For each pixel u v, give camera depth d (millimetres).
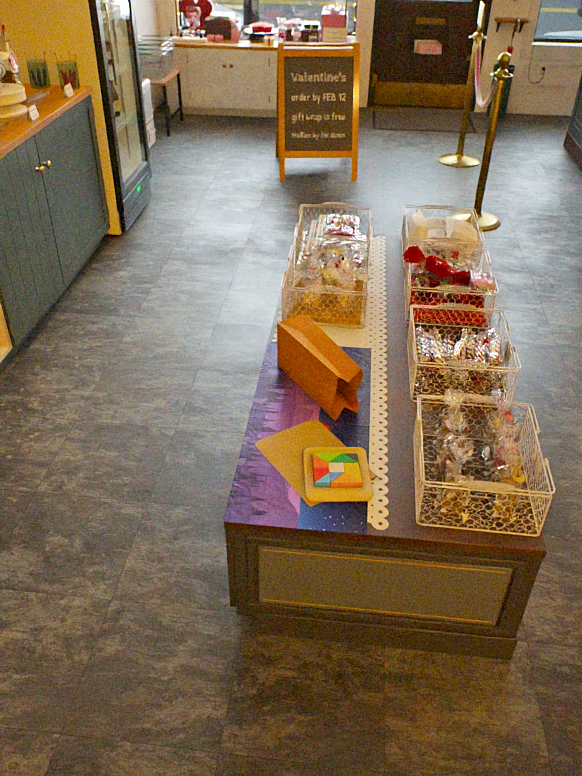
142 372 3026
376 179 5035
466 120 5195
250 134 5889
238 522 1710
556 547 2256
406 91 6546
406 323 2497
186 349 3179
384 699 1828
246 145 5643
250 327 3343
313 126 4855
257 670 1891
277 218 4429
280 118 4816
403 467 1881
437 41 6168
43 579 2127
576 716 1797
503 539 1678
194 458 2581
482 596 1783
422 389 2172
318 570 1793
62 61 3384
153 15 6284
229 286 3678
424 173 5152
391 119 6294
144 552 2217
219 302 3537
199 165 5232
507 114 6507
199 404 2847
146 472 2516
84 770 1673
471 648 1912
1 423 2731
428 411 2082
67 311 3444
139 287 3656
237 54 5975
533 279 3788
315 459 1858
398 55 6379
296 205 4611
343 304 2454
